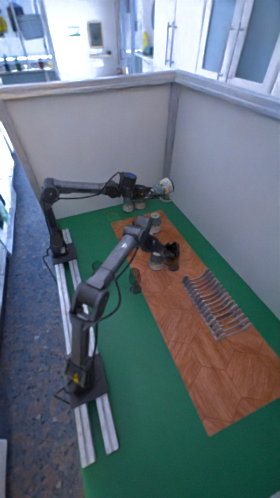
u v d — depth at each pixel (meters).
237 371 0.814
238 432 0.698
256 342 0.884
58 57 3.835
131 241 0.684
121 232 1.367
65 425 1.376
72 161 1.243
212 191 1.128
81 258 1.221
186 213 1.450
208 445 0.679
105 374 0.815
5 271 2.158
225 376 0.803
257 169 0.839
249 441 0.684
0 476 1.105
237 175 0.940
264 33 1.149
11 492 1.189
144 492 0.616
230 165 0.963
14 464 1.265
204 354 0.855
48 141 1.130
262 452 0.666
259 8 1.136
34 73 5.188
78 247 1.283
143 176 1.491
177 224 1.410
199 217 1.312
